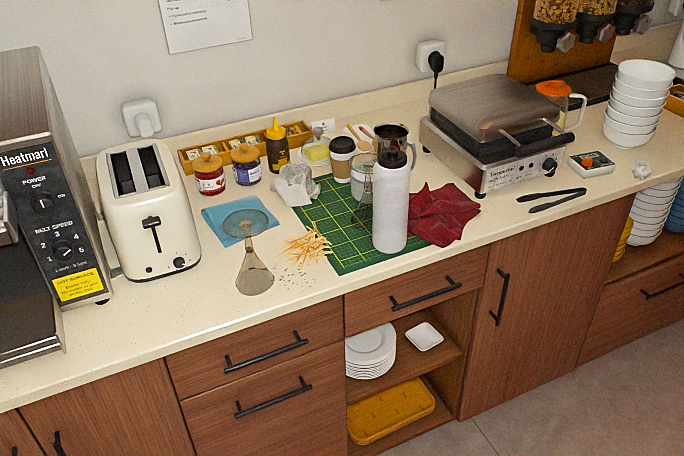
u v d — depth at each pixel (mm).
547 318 1669
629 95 1443
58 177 946
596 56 1921
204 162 1395
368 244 1266
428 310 1753
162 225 1123
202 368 1172
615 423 1896
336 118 1720
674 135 1607
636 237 1811
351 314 1279
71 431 1114
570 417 1918
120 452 1208
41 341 984
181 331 1084
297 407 1389
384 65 1707
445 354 1619
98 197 1435
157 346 1057
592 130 1640
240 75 1533
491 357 1657
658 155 1528
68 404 1072
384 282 1266
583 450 1825
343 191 1427
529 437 1864
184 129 1551
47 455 1140
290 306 1144
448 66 1810
